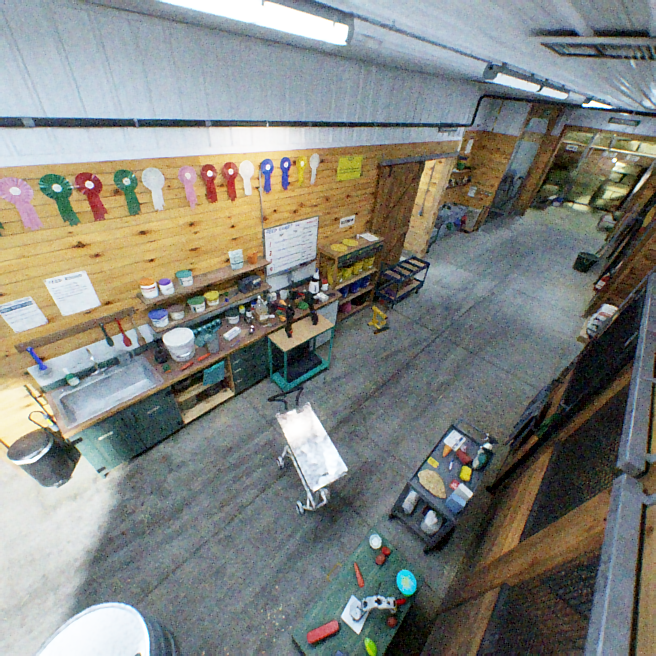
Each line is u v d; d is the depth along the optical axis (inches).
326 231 179.08
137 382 129.42
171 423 132.51
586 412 90.68
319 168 151.25
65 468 118.80
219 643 90.12
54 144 80.66
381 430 151.91
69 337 107.34
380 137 172.02
